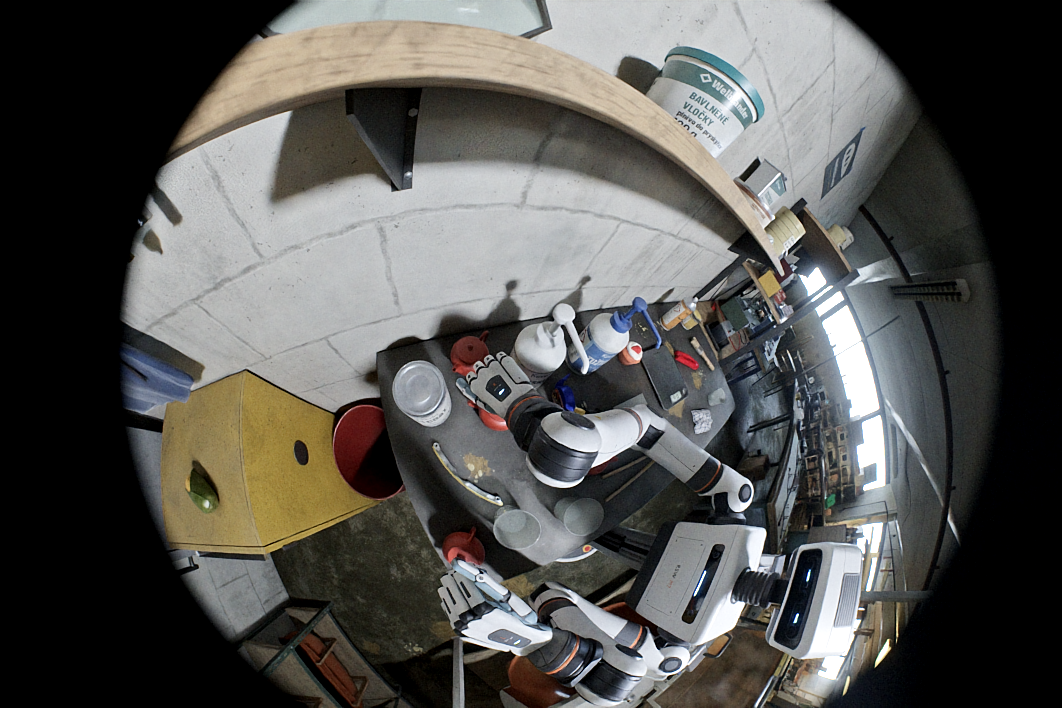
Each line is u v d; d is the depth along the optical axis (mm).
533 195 290
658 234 492
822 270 642
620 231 445
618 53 73
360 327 349
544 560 379
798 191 335
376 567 532
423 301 402
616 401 655
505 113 142
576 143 214
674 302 1034
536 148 208
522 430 239
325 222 134
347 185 119
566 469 190
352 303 285
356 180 122
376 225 199
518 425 240
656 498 1455
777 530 723
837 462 2343
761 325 1500
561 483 192
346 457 530
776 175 212
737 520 276
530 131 178
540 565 368
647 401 699
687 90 74
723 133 100
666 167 282
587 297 693
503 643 69
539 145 204
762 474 1420
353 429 622
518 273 465
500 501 419
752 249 585
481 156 191
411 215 222
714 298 1356
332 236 159
